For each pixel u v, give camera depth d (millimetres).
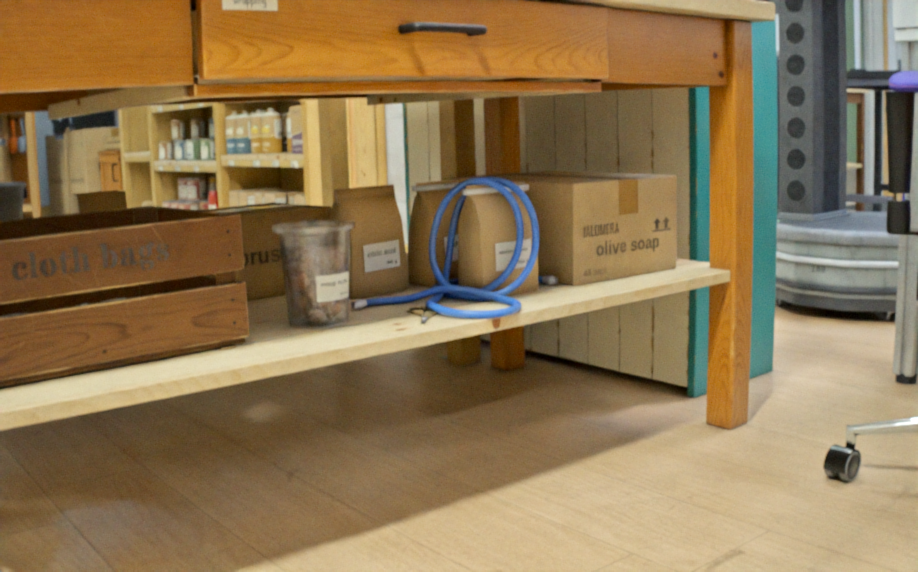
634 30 1480
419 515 1422
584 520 1379
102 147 5986
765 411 1847
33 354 1052
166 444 1773
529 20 1317
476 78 1539
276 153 4150
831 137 2838
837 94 2843
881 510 1338
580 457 1645
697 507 1402
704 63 1598
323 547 1317
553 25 1346
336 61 1137
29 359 1049
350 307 1478
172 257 1150
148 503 1482
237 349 1213
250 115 4247
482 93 1646
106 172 5862
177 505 1474
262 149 4236
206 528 1385
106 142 5908
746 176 1682
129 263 1115
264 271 1569
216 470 1631
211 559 1280
